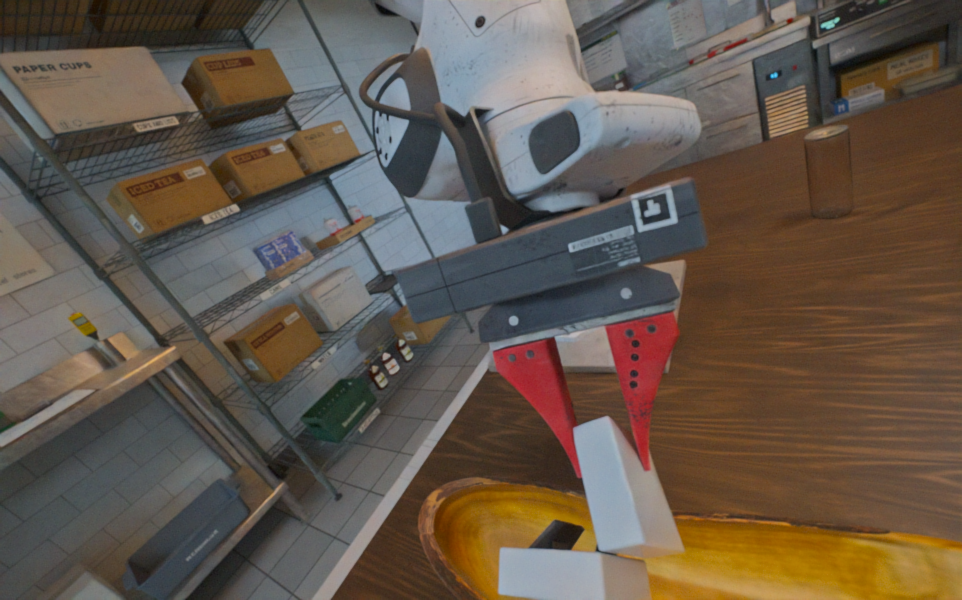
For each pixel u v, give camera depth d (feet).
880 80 7.410
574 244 0.476
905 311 1.473
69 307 4.804
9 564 4.210
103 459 4.878
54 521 4.498
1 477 4.238
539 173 0.583
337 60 8.487
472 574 1.088
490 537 1.214
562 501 1.157
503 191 0.623
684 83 8.283
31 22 4.321
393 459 5.674
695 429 1.408
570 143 0.515
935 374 1.225
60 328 4.722
